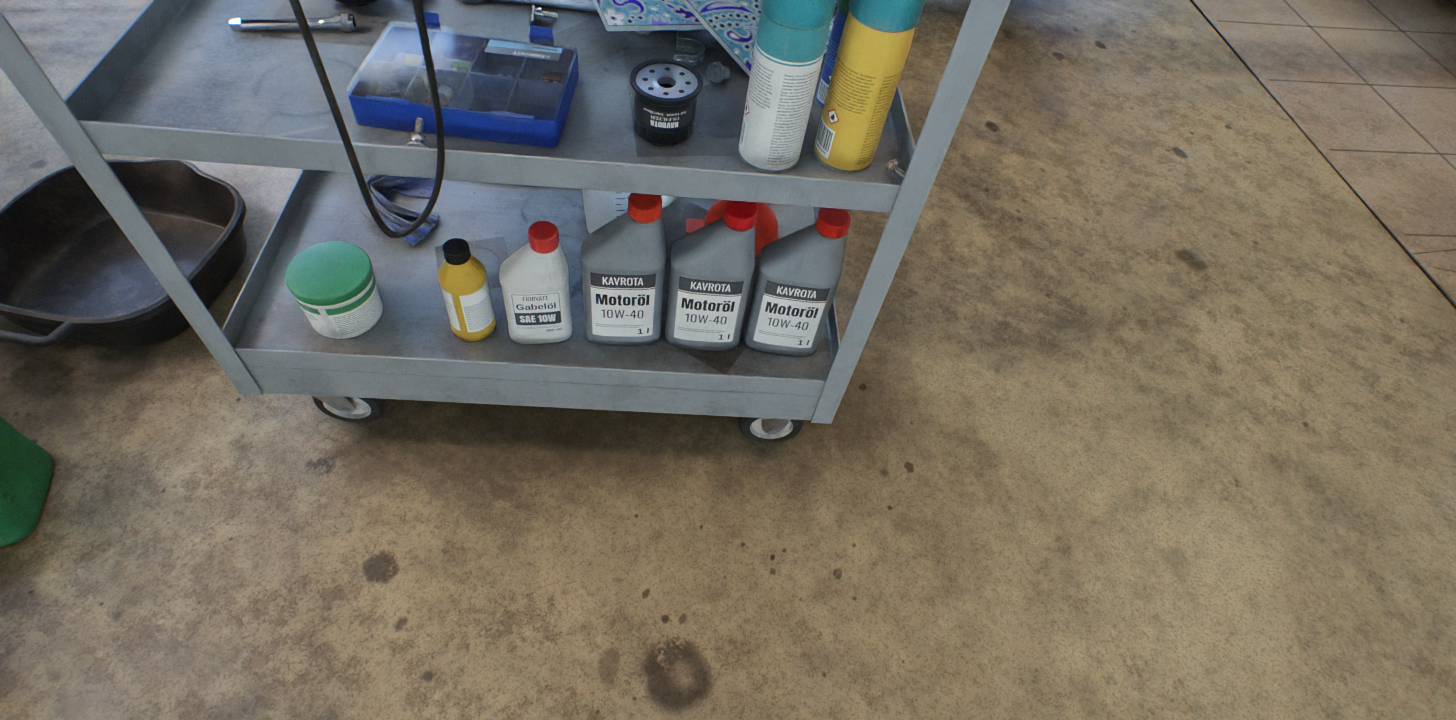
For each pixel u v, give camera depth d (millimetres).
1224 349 1420
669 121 738
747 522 1106
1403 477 1281
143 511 1022
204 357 1176
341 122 606
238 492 1051
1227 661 1054
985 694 992
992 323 1397
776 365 1033
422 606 985
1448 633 1117
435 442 1130
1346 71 2118
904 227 766
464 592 1002
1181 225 1631
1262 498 1225
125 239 1295
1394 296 1561
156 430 1094
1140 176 1724
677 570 1051
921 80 1868
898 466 1190
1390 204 1754
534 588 1015
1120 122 1850
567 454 1142
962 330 1378
